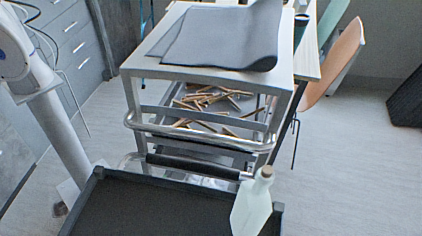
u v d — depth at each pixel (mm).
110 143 1832
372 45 1937
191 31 509
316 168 1668
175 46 466
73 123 1991
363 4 1765
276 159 1709
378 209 1488
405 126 1896
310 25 1257
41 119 982
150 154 563
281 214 471
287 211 1494
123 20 2083
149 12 2157
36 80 833
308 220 1460
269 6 513
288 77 405
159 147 734
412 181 1599
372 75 2111
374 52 1971
